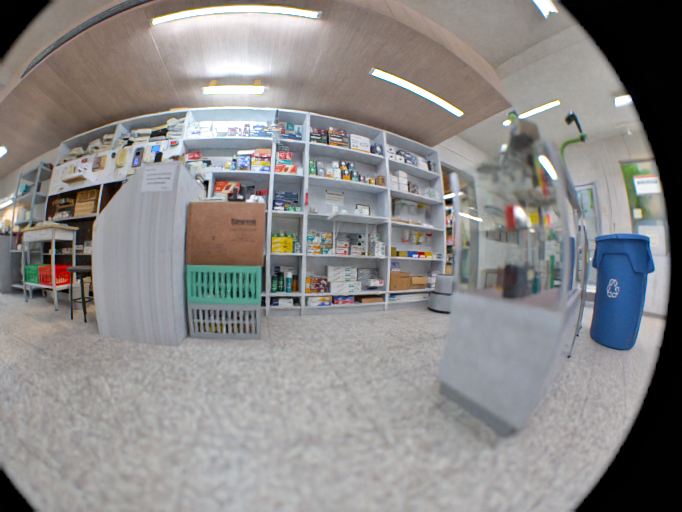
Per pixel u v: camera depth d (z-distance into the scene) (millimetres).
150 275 1032
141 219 1001
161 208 1028
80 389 421
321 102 1835
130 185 966
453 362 636
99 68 629
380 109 1837
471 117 1494
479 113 1370
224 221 1315
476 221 2794
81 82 632
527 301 420
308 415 639
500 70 899
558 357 285
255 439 499
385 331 1537
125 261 988
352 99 1736
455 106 1428
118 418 398
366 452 443
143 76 1015
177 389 684
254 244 1364
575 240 813
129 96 1195
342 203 2250
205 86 1432
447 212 5048
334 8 654
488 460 256
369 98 1678
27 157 931
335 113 2026
